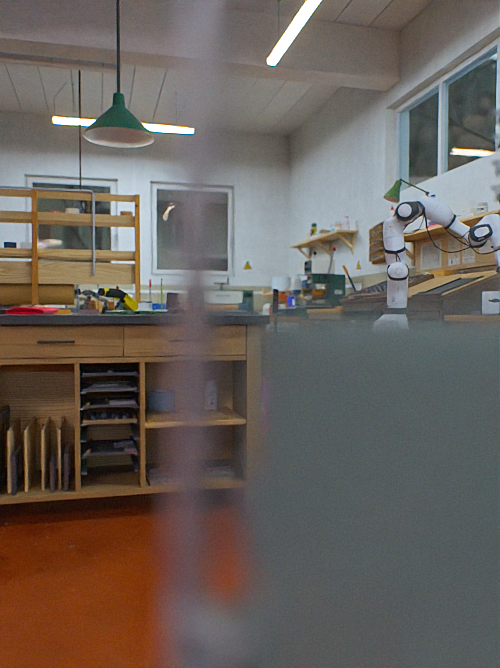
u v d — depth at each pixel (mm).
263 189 7936
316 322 199
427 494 132
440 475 127
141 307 5040
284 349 233
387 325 150
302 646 215
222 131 273
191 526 311
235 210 7852
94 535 2440
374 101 5557
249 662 292
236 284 7889
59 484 2617
